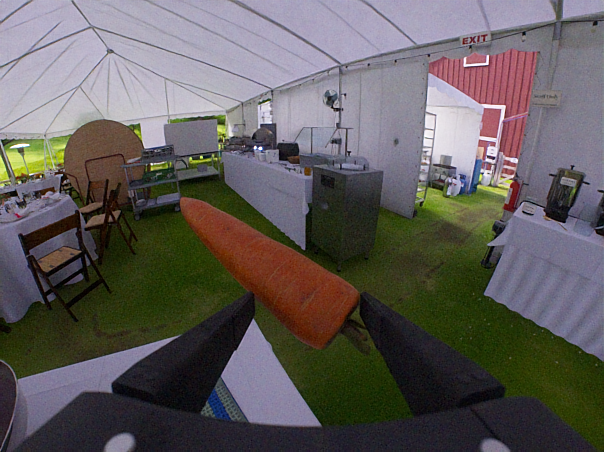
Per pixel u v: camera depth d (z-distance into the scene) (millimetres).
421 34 1920
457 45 1755
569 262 910
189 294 1615
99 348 1017
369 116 3221
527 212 1195
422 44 2041
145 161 2747
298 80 4525
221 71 4987
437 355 65
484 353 1014
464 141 4371
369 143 3380
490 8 1204
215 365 87
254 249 175
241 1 2149
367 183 1704
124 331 1181
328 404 885
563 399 652
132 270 1838
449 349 68
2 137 4005
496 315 1261
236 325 121
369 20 2006
